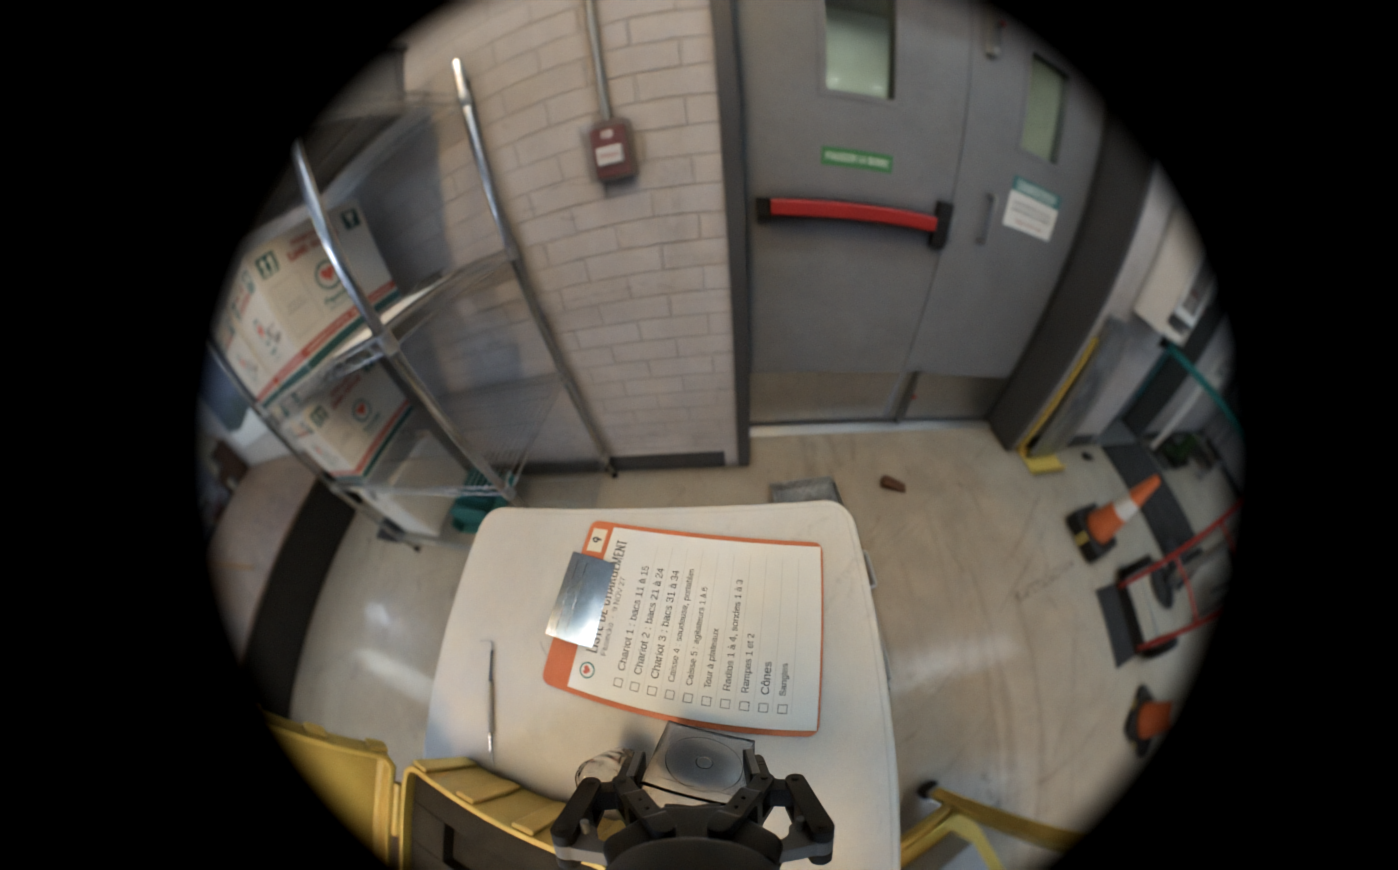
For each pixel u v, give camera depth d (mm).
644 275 749
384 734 538
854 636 296
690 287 783
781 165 679
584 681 275
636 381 1034
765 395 1397
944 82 375
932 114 471
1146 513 852
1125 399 944
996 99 352
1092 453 1220
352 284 226
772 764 217
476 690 256
